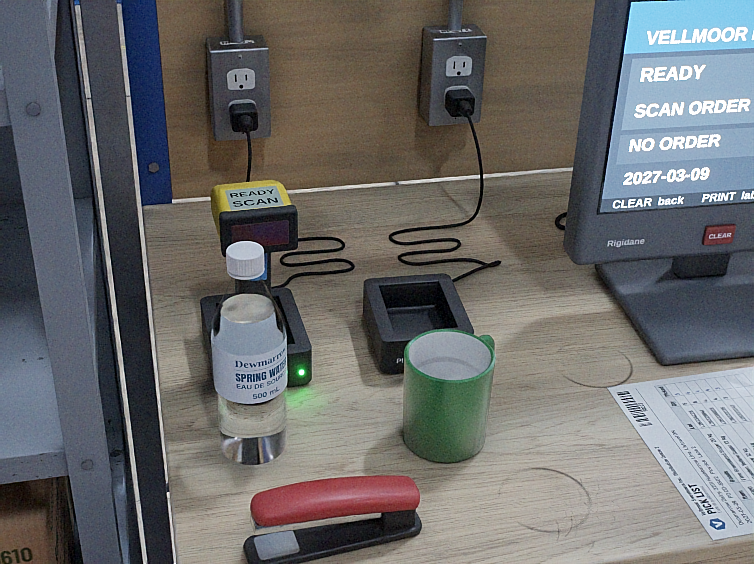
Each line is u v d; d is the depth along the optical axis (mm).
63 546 1217
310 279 1255
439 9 1356
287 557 877
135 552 1705
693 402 1075
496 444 1015
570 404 1069
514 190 1461
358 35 1350
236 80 1289
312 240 1332
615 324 1191
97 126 1291
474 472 981
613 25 1015
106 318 1473
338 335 1160
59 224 844
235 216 961
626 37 1022
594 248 1144
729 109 1084
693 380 1106
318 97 1381
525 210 1413
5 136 1306
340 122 1406
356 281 1254
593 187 1104
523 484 969
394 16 1347
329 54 1354
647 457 1004
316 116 1394
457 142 1460
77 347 906
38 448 964
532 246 1333
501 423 1041
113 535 1022
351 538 897
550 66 1432
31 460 960
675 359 1120
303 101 1379
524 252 1320
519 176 1498
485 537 913
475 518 931
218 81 1287
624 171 1099
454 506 943
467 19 1371
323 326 1174
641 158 1095
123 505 1443
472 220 1386
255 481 964
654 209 1131
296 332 1084
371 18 1342
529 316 1201
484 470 984
